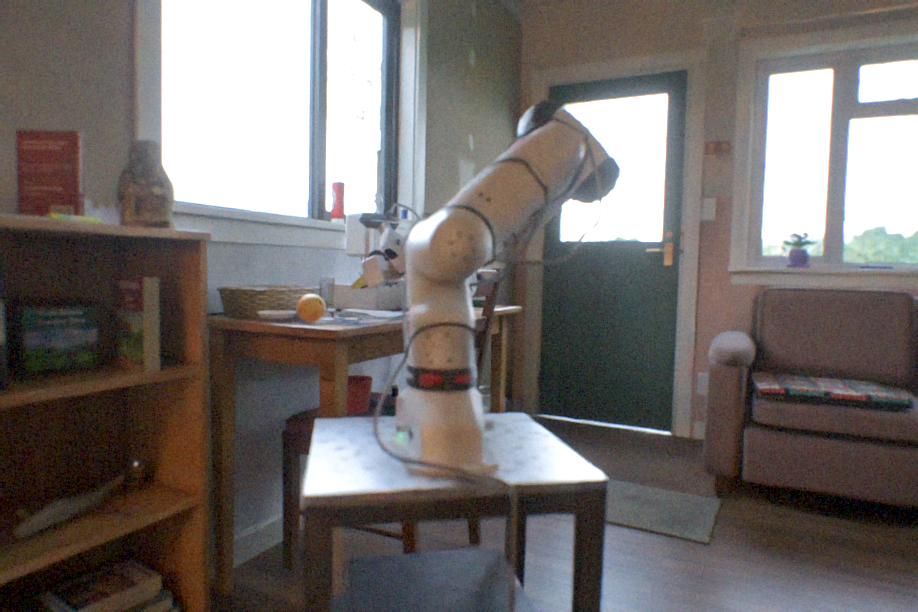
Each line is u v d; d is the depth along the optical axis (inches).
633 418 129.53
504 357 86.90
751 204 119.42
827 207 114.13
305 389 76.27
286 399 73.22
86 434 50.36
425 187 100.95
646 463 106.28
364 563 42.97
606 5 127.77
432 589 39.66
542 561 69.36
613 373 131.39
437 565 42.93
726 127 118.14
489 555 44.63
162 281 49.93
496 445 39.42
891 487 78.43
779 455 84.51
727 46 117.30
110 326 51.84
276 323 53.10
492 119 124.31
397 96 97.21
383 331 55.35
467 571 42.17
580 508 33.36
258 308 55.87
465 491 31.88
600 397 132.68
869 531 78.88
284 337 54.96
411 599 38.39
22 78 45.12
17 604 45.92
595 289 132.34
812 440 82.61
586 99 130.89
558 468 35.04
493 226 35.97
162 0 54.69
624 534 77.00
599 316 131.92
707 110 119.60
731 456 87.85
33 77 45.82
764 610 59.73
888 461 78.46
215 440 59.33
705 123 119.90
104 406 51.69
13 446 45.25
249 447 68.12
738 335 99.24
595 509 33.47
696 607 60.16
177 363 49.02
